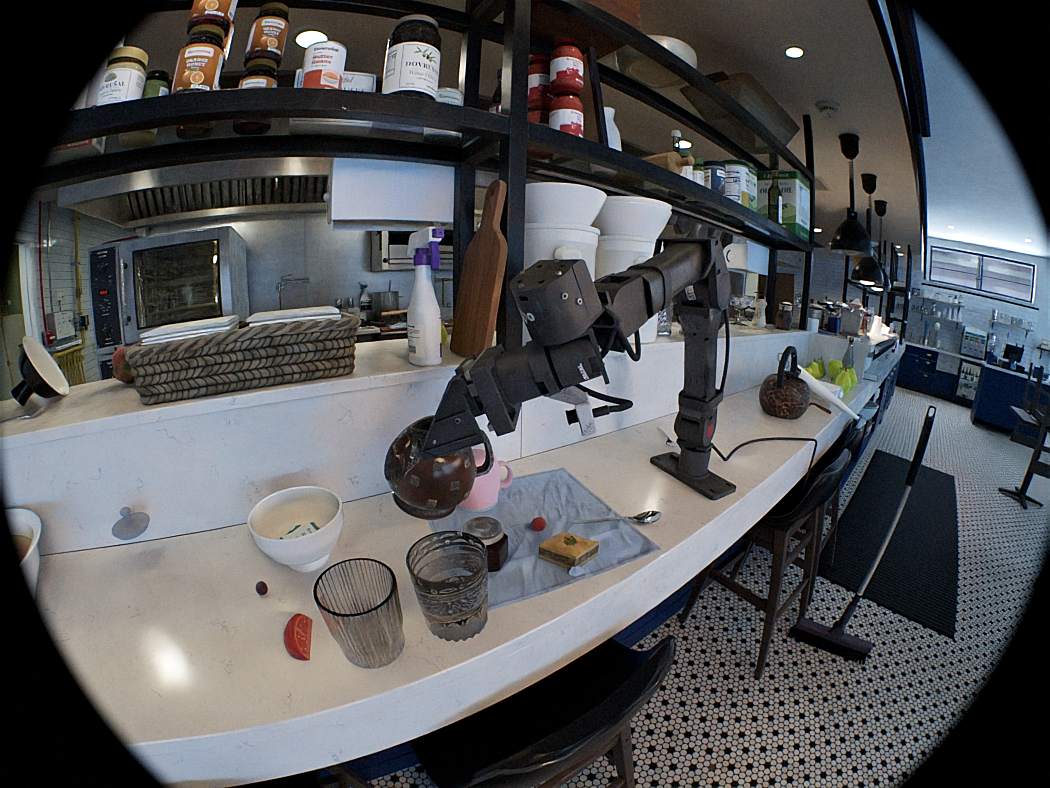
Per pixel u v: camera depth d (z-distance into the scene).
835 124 1.425
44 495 0.278
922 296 5.122
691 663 1.153
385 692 0.290
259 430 0.505
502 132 0.621
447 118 0.558
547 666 0.432
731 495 0.659
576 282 0.336
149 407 0.393
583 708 0.461
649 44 0.748
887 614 1.131
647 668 0.408
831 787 0.533
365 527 0.552
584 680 0.542
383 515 0.588
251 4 0.418
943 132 1.626
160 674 0.219
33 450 0.263
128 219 1.771
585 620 0.447
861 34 0.673
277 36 0.441
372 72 1.386
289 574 0.427
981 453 2.508
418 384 0.645
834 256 6.222
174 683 0.218
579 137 0.714
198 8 0.265
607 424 0.949
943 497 1.906
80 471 0.324
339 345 0.556
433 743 0.417
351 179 0.713
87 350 2.269
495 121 0.607
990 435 2.956
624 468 0.775
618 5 0.686
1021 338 3.363
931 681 0.716
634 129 2.169
